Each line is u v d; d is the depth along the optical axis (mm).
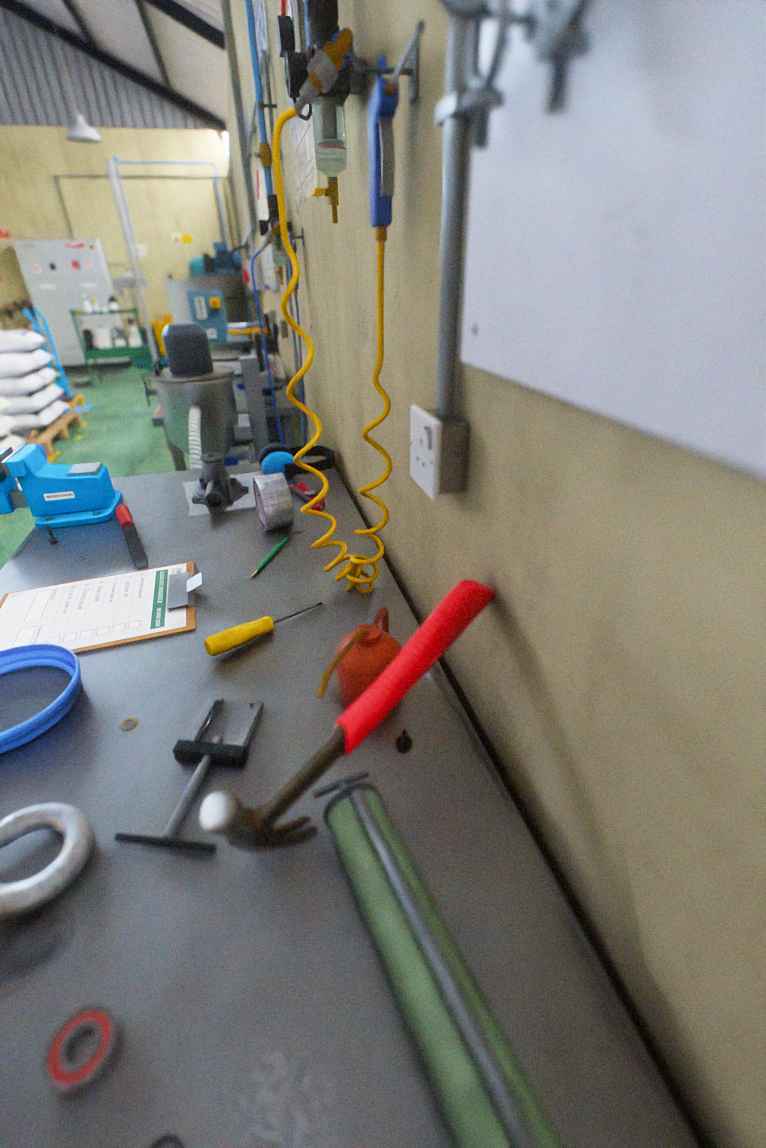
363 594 858
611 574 334
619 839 371
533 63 302
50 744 599
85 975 399
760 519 227
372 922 395
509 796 525
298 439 2656
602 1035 361
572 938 413
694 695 280
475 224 402
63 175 7670
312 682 677
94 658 732
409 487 767
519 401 415
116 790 543
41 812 492
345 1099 336
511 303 367
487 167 371
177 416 1731
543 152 306
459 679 673
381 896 398
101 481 1140
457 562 613
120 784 549
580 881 436
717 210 204
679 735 296
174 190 8094
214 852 482
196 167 8022
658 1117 325
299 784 456
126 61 7205
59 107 7401
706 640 266
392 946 373
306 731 606
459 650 655
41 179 7647
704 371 221
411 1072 346
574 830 433
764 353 194
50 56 7136
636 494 301
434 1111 330
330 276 1126
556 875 480
